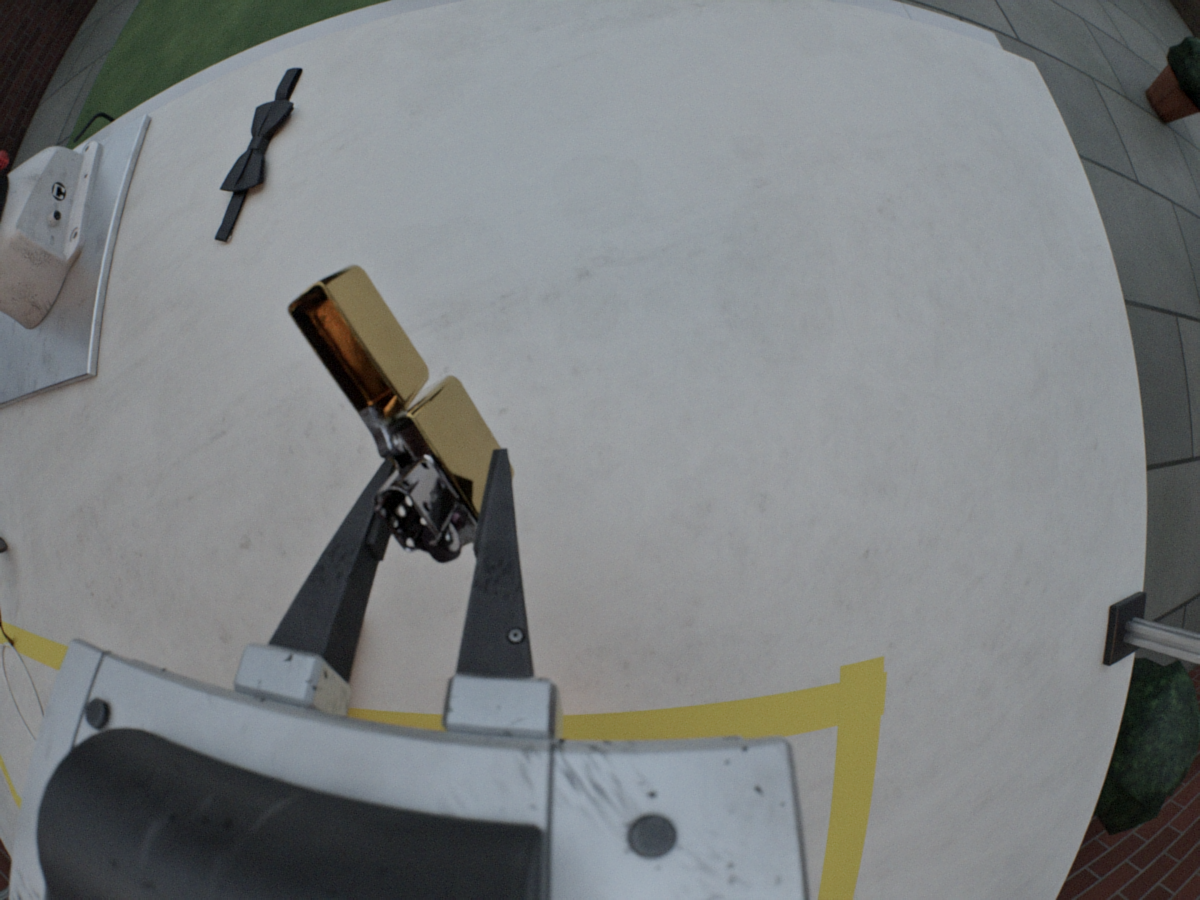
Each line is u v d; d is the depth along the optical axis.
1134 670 0.731
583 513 0.313
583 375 0.317
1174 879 0.324
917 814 0.300
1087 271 0.323
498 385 0.316
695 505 0.313
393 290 0.320
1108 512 0.312
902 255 0.322
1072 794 0.297
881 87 0.330
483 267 0.320
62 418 0.315
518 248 0.321
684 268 0.320
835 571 0.311
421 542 0.117
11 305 0.263
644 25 0.332
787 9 0.334
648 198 0.323
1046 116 0.332
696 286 0.320
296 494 0.313
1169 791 0.441
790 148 0.326
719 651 0.308
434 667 0.307
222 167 0.326
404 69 0.330
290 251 0.321
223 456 0.314
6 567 0.306
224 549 0.310
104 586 0.308
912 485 0.314
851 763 0.303
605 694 0.307
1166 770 0.470
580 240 0.321
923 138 0.328
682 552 0.311
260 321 0.319
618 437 0.315
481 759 0.059
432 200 0.323
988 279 0.321
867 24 0.334
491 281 0.320
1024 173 0.328
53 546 0.309
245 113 0.329
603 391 0.316
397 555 0.311
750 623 0.309
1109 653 0.297
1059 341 0.319
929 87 0.331
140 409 0.316
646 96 0.327
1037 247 0.324
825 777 0.303
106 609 0.306
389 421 0.119
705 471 0.314
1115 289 0.323
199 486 0.313
